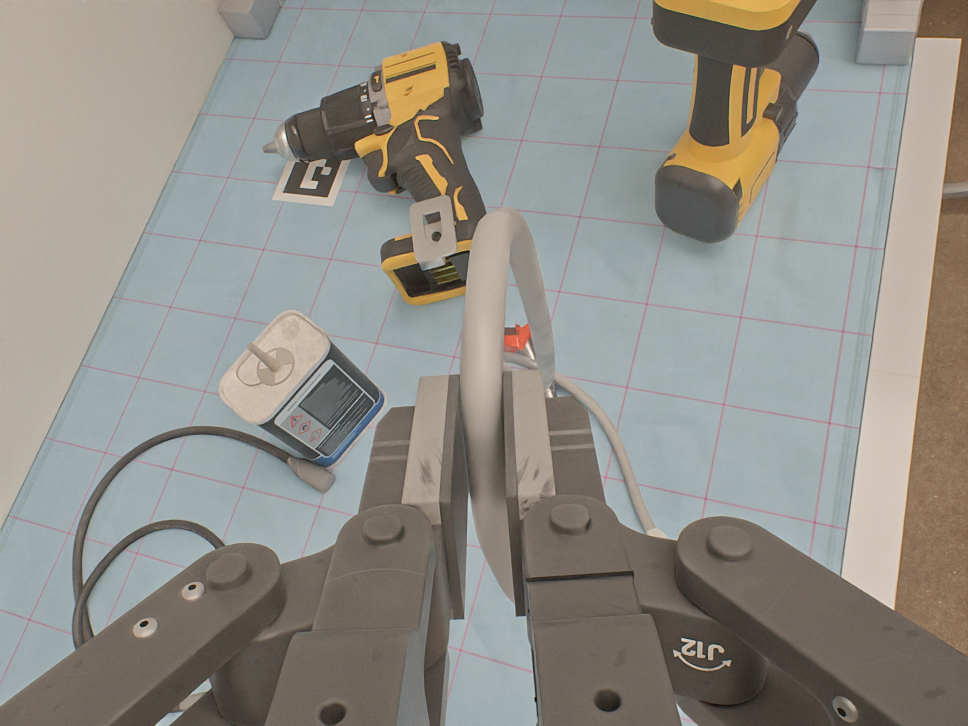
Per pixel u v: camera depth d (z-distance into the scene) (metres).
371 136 0.657
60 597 0.622
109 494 0.647
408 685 0.082
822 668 0.083
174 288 0.712
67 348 0.689
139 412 0.670
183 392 0.667
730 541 0.097
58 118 0.646
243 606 0.096
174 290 0.711
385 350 0.636
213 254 0.716
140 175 0.732
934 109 0.604
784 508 0.519
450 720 0.519
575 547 0.100
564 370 0.592
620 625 0.083
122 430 0.667
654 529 0.524
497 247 0.147
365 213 0.693
